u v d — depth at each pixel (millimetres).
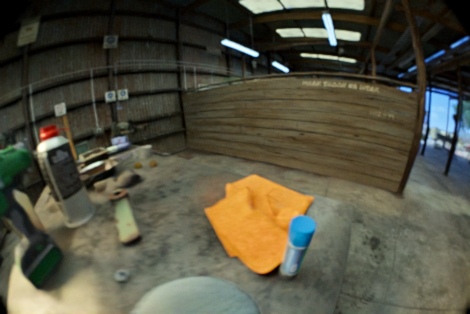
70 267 136
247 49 3422
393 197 1442
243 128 2762
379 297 524
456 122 1019
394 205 1302
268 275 173
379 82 6185
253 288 157
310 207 296
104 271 155
